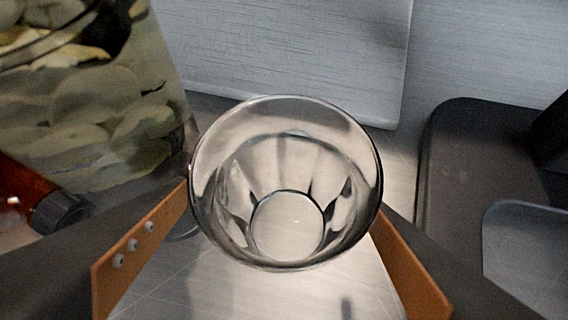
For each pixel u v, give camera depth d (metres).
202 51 0.288
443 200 0.203
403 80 0.269
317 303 0.198
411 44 0.303
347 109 0.254
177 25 0.306
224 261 0.211
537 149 0.211
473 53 0.296
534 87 0.275
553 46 0.297
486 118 0.233
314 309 0.197
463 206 0.201
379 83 0.266
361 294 0.200
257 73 0.274
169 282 0.206
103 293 0.082
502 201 0.203
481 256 0.187
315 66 0.277
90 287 0.077
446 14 0.322
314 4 0.316
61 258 0.077
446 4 0.329
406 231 0.117
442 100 0.271
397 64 0.276
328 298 0.199
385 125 0.251
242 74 0.274
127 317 0.197
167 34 0.300
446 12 0.323
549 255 0.209
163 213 0.120
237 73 0.275
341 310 0.196
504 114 0.234
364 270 0.207
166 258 0.213
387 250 0.122
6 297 0.063
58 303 0.066
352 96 0.260
